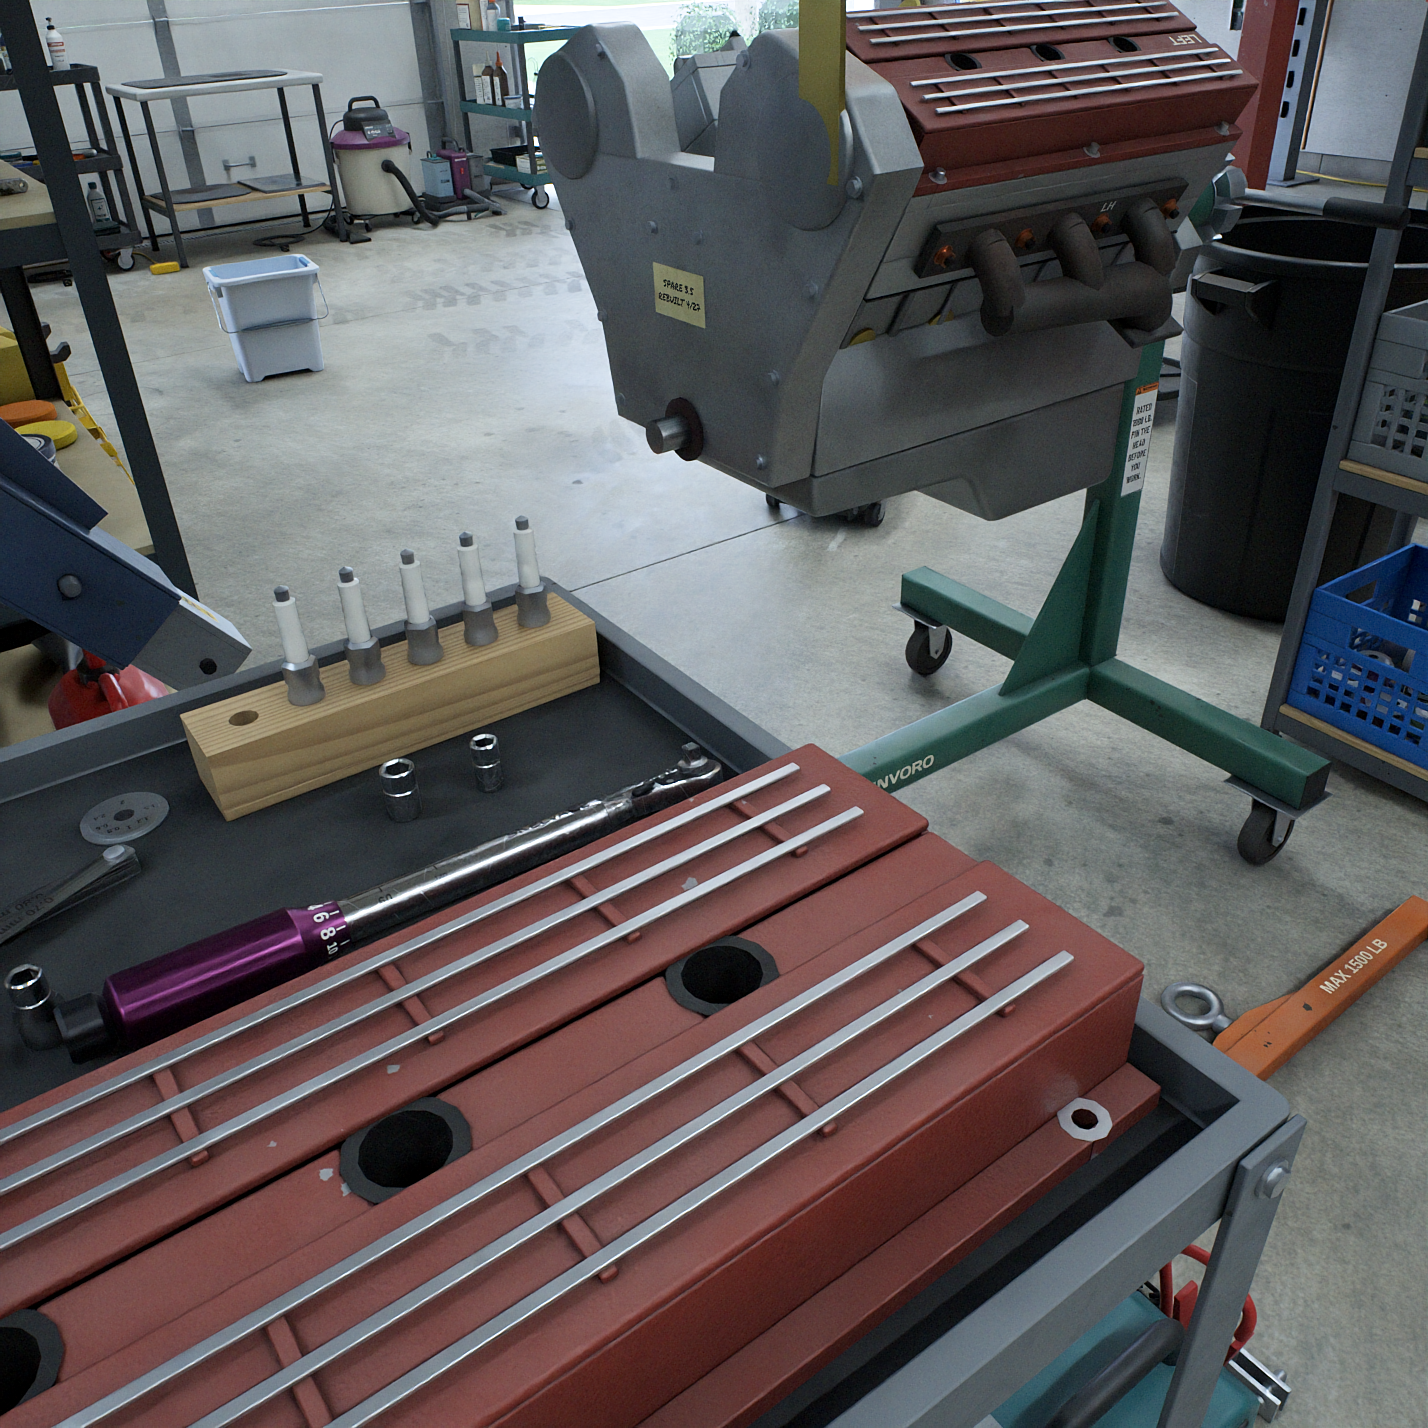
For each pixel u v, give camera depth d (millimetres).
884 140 958
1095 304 1171
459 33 6447
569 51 1243
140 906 503
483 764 553
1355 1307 1207
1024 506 1457
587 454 3327
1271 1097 375
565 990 379
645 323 1298
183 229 6321
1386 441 1715
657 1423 309
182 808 561
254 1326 284
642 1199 314
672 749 586
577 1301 291
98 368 4249
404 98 6677
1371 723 1884
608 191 1271
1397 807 1884
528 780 569
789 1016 361
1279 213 2442
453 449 3402
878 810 450
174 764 592
